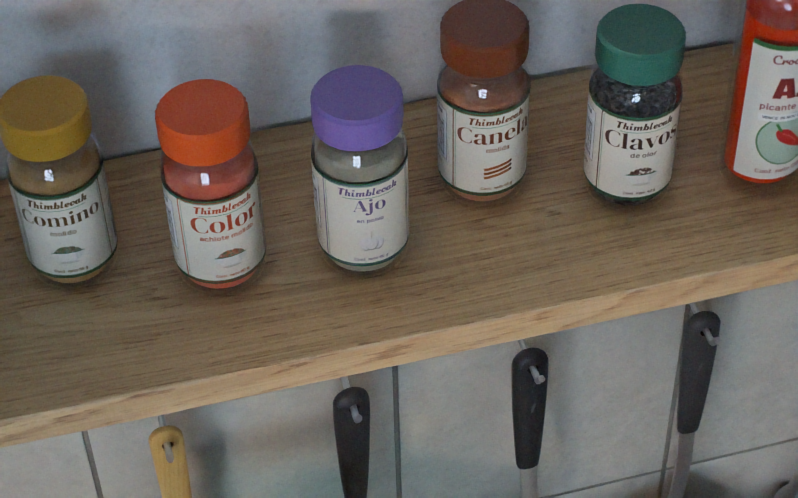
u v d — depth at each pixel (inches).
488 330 33.80
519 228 35.34
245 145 32.09
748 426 49.86
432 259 34.80
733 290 34.85
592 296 33.99
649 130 33.86
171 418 43.25
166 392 32.74
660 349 46.24
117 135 36.95
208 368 32.97
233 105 31.84
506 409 46.39
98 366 33.07
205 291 34.36
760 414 49.58
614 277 34.32
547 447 48.08
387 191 32.89
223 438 44.30
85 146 32.89
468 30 33.18
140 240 35.40
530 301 33.94
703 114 37.61
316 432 45.07
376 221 33.30
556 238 35.12
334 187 32.76
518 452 44.92
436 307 33.90
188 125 31.49
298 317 33.81
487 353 44.54
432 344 33.68
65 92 32.24
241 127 31.71
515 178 35.43
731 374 47.85
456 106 34.05
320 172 32.79
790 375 48.60
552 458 48.51
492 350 44.50
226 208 32.53
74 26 34.68
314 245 35.16
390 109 31.77
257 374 33.02
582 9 37.71
